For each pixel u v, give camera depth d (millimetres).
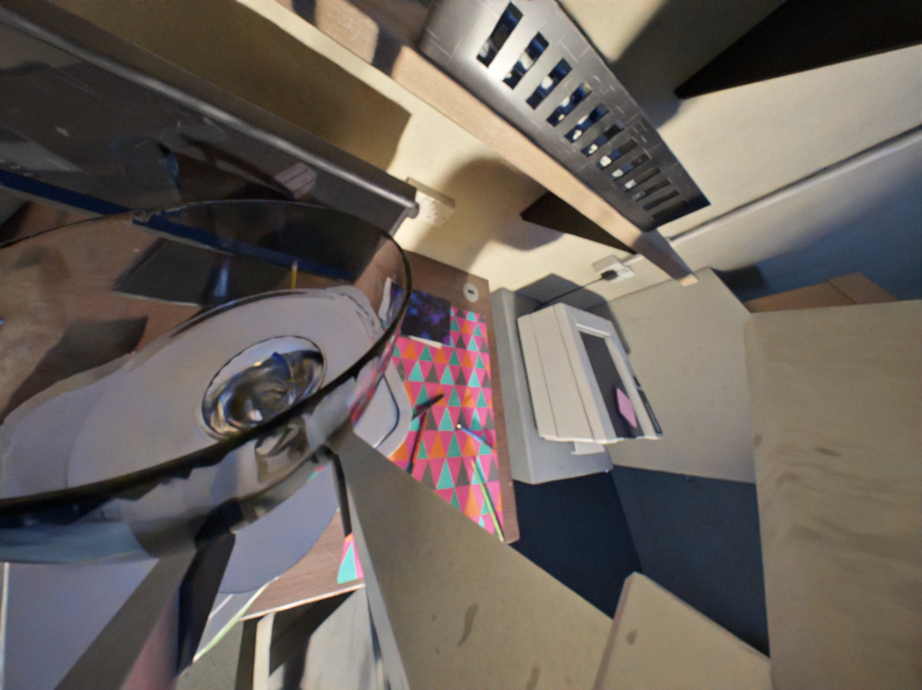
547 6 120
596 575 1158
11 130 224
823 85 383
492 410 632
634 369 917
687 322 836
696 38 342
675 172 199
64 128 222
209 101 210
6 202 336
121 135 228
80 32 177
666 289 927
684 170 197
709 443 689
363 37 130
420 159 524
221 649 557
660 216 246
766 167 513
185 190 285
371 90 413
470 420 582
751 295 1041
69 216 383
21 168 262
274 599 294
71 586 92
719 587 1092
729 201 596
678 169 196
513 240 750
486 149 501
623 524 1418
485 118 165
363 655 541
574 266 868
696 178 543
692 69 373
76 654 86
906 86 379
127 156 247
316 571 325
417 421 514
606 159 217
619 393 711
